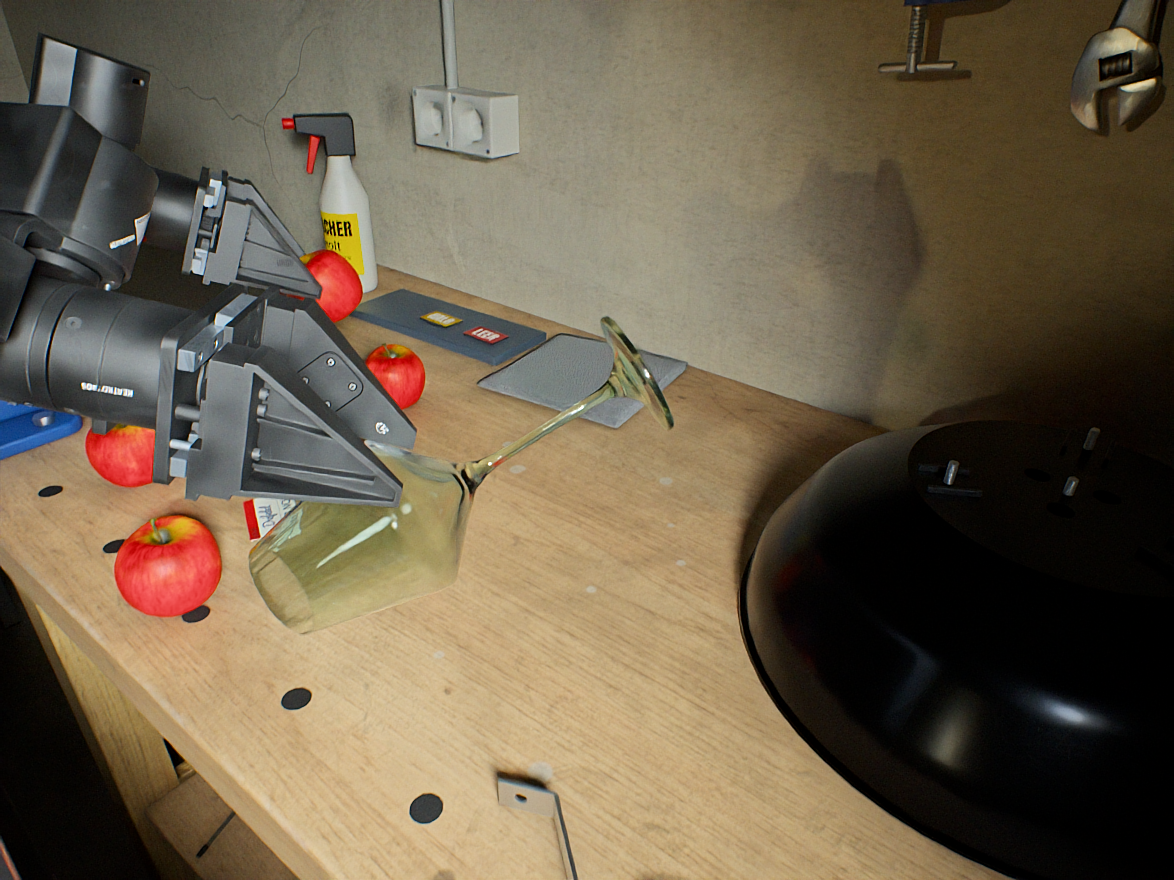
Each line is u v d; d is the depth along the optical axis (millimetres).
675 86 812
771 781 446
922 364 766
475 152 954
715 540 639
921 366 768
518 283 1067
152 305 368
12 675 1616
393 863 398
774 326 851
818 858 407
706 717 483
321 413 355
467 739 465
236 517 648
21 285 325
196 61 1337
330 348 418
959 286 717
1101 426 689
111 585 572
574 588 583
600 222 941
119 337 351
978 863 405
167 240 630
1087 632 398
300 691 492
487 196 1039
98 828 1334
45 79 555
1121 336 653
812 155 753
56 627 915
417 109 986
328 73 1139
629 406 818
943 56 653
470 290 1133
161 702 483
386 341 970
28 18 1663
